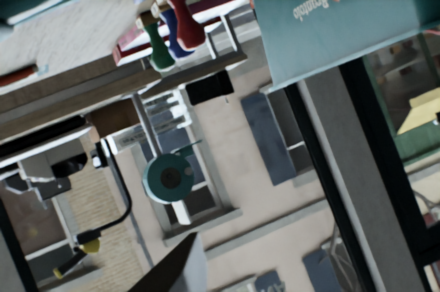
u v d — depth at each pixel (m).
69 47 1.166
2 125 2.507
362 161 4.887
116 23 1.120
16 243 4.504
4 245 4.382
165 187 2.657
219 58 4.315
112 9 0.999
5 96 2.528
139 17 1.114
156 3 1.030
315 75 4.848
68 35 1.060
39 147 2.704
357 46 0.817
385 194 4.910
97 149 3.313
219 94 4.375
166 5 1.030
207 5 1.225
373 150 4.909
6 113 2.526
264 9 0.983
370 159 4.900
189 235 0.183
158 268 0.171
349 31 0.823
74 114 2.642
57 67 1.330
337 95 4.874
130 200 3.293
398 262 4.906
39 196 4.000
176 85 4.238
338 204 4.955
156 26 1.121
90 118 2.873
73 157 3.615
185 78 4.251
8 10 0.602
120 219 3.280
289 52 0.954
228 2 1.235
